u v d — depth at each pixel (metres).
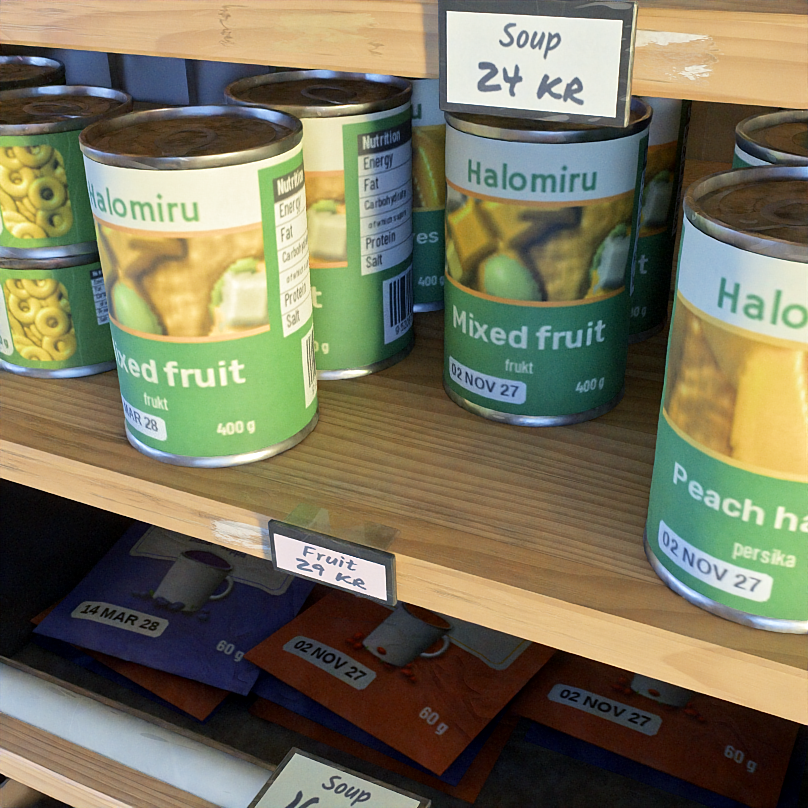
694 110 0.718
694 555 0.285
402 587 0.318
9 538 0.499
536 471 0.355
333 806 0.287
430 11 0.234
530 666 0.473
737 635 0.280
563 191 0.340
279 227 0.334
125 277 0.333
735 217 0.257
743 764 0.430
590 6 0.215
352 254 0.396
